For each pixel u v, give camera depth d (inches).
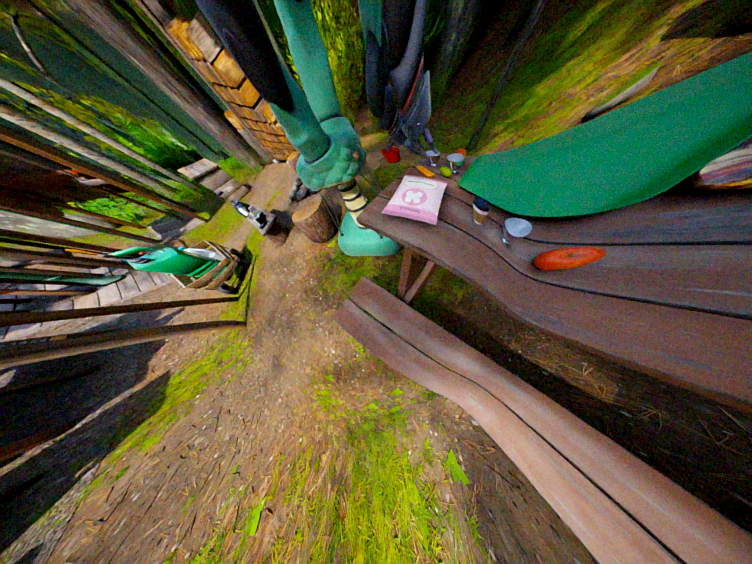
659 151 16.64
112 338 46.47
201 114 139.86
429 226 21.01
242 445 45.61
